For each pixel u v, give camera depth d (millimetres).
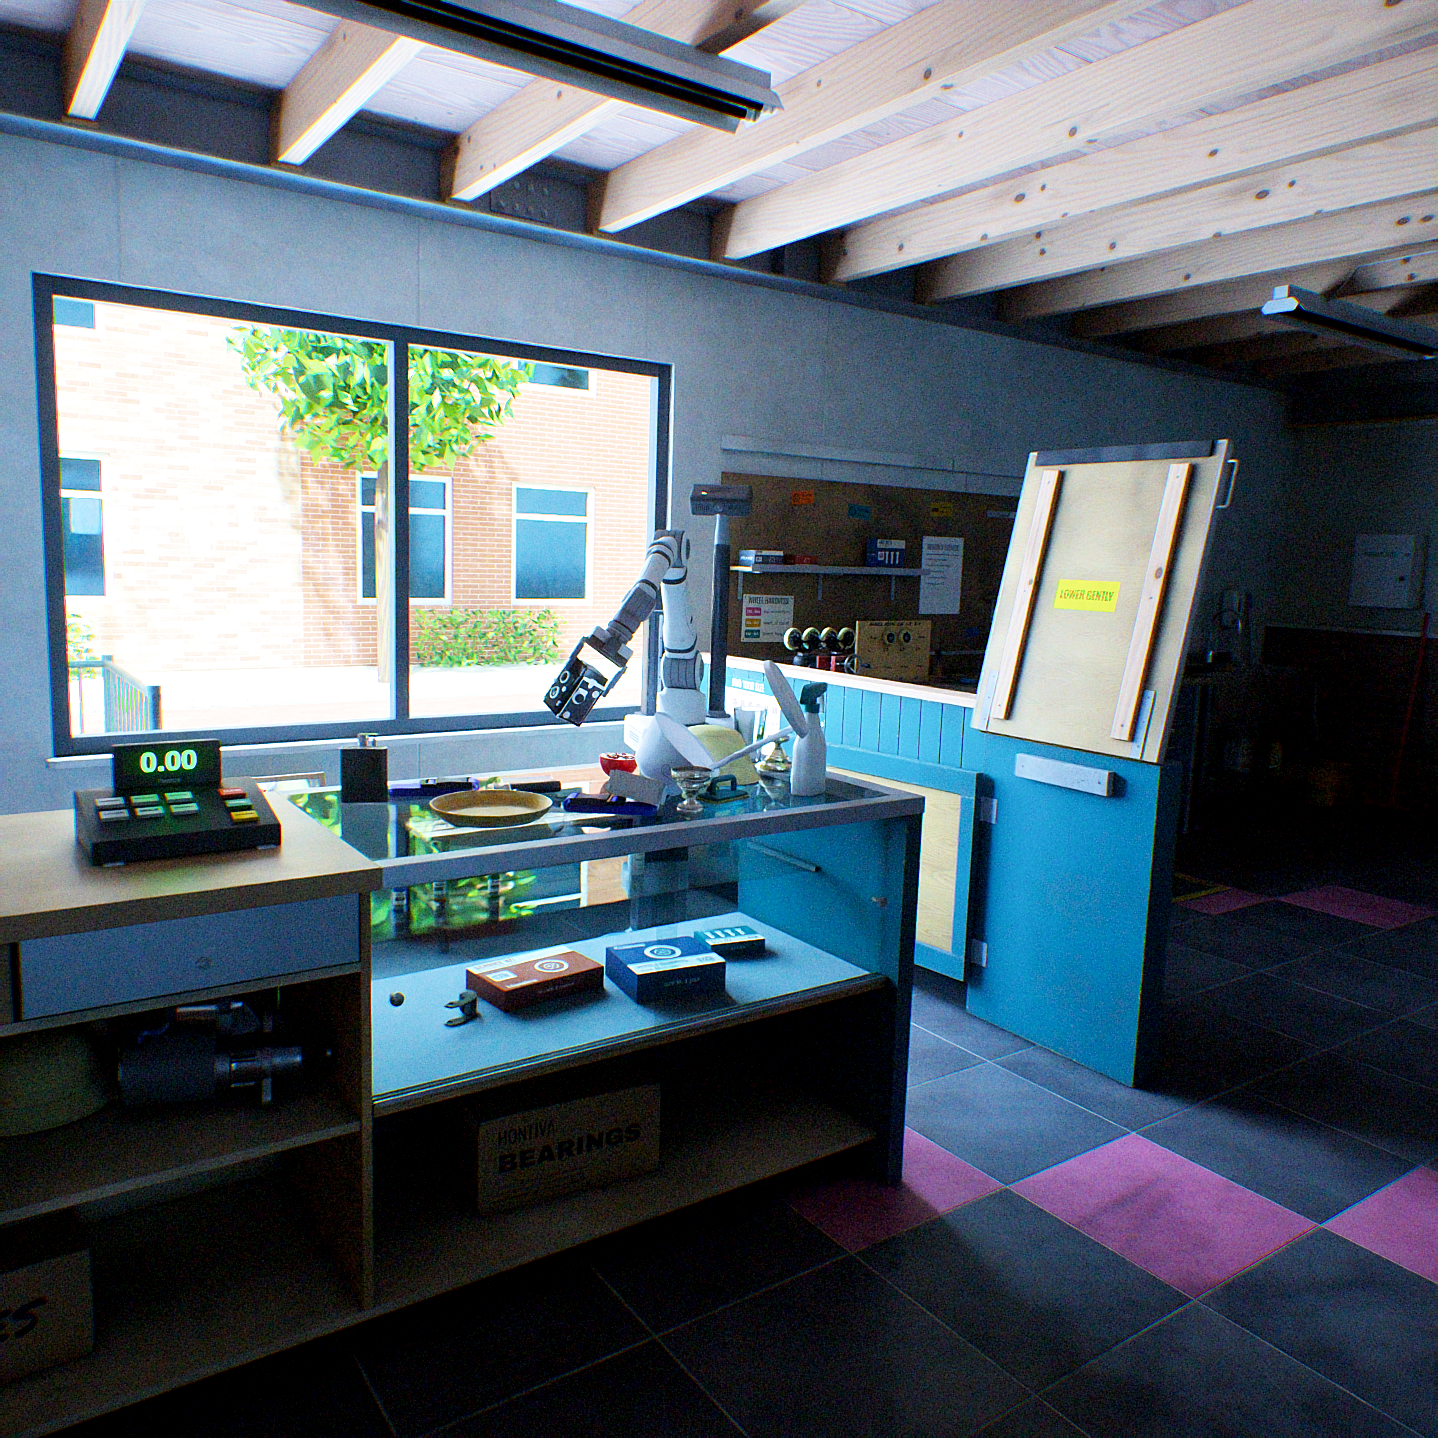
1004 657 3613
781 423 5294
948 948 3811
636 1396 2030
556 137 3446
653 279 4816
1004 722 3590
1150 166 3789
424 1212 2364
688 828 2264
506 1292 2290
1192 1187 2779
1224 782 7047
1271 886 5477
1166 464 3285
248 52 3377
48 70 3436
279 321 4033
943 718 3851
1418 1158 2954
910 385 5721
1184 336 6311
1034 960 3567
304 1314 2040
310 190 3943
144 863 1887
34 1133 1933
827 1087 2909
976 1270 2424
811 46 3215
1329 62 2768
